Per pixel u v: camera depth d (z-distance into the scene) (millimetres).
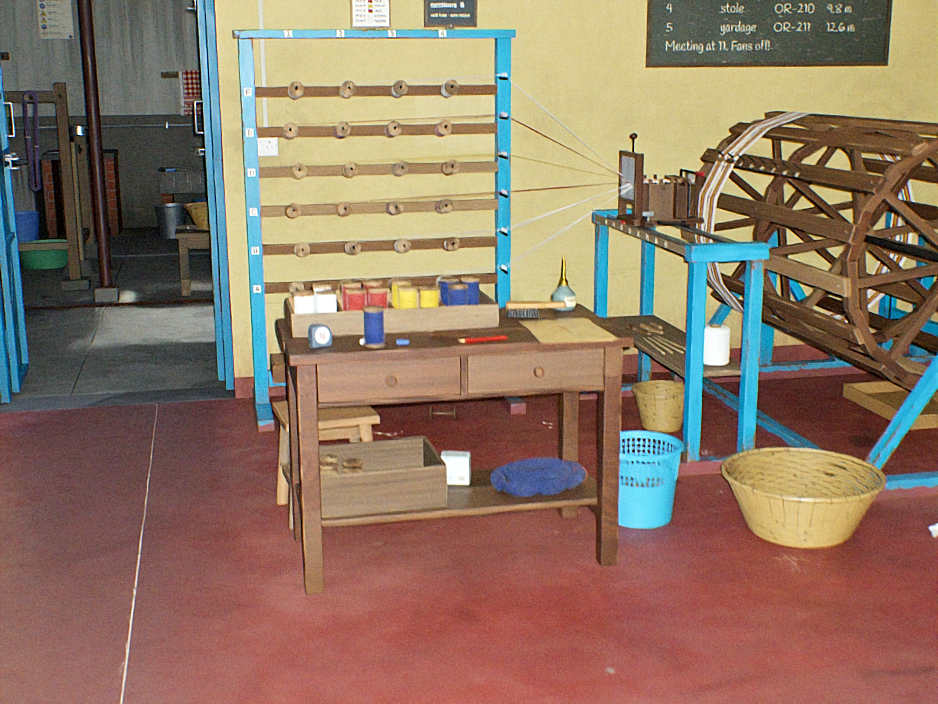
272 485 4422
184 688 2985
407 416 5277
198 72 11196
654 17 5588
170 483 4450
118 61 11143
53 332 6987
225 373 5704
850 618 3338
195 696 2947
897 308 5858
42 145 11167
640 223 4903
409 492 3596
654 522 3995
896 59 5901
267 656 3144
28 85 11025
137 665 3101
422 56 5412
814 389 5671
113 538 3935
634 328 5188
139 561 3753
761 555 3767
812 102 5858
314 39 5296
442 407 5412
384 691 2965
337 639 3234
